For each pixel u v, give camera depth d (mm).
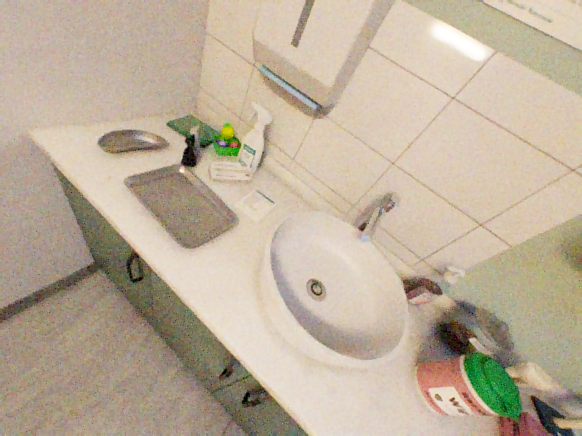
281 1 528
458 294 740
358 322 581
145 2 630
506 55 461
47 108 616
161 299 697
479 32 467
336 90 595
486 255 637
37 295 1014
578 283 558
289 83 646
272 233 516
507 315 684
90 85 657
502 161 530
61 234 910
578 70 421
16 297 941
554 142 472
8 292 896
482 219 604
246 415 763
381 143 659
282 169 895
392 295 578
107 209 544
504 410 417
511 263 618
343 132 706
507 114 492
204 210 660
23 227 775
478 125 526
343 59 513
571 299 580
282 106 782
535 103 463
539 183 512
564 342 632
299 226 656
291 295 561
